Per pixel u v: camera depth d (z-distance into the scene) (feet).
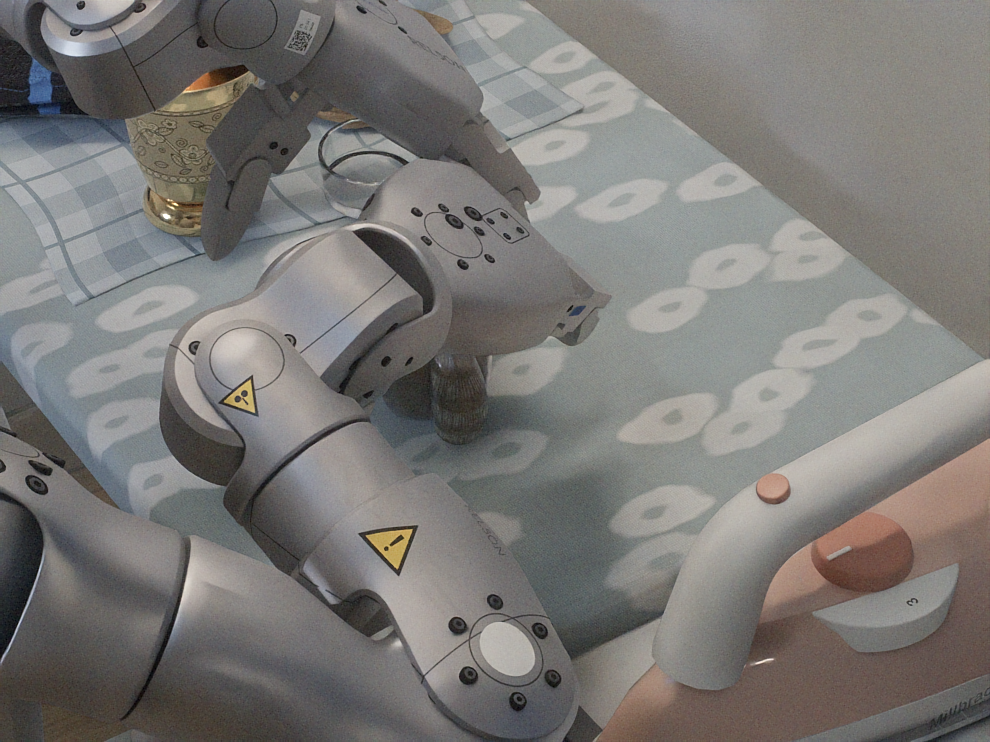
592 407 3.871
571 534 3.654
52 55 3.287
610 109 4.500
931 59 4.095
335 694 2.652
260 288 2.955
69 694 2.596
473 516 2.875
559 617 3.532
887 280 4.430
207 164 4.088
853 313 4.051
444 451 3.792
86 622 2.563
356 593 2.786
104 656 2.574
